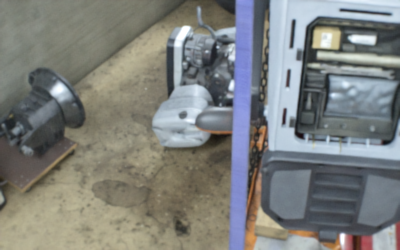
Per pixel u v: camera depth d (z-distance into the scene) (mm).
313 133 1099
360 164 1092
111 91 2978
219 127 1210
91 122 2817
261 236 1635
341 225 1198
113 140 2723
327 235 1203
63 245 2303
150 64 3127
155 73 3070
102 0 2934
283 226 1220
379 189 1131
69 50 2883
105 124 2803
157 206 2434
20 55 2618
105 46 3107
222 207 2418
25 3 2514
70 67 2942
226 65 2468
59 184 2538
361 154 1106
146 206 2436
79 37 2906
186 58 2524
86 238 2326
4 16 2444
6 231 2359
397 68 1031
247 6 809
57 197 2485
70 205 2451
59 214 2418
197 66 2547
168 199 2459
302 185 1150
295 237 1629
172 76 2576
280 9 969
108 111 2870
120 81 3034
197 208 2419
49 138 2530
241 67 835
